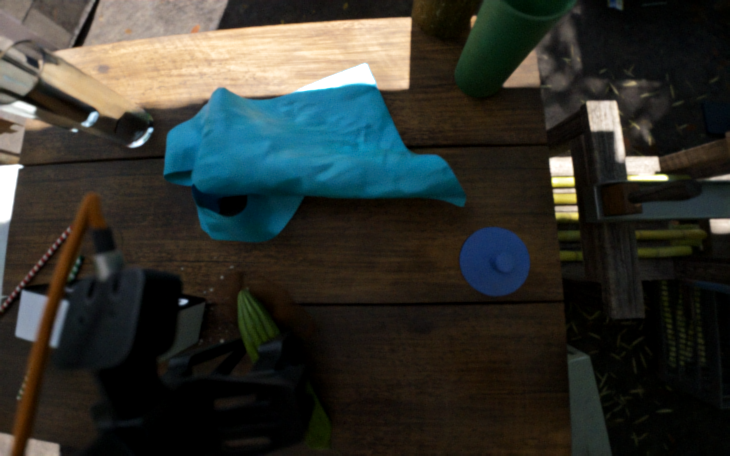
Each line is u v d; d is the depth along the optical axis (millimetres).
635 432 1011
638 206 279
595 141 345
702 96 1170
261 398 150
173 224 278
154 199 283
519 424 239
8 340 271
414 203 269
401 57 290
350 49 294
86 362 97
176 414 119
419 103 282
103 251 114
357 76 279
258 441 247
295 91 288
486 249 251
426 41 291
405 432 243
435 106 281
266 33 302
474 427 240
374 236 267
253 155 228
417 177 217
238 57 300
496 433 239
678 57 1202
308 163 226
